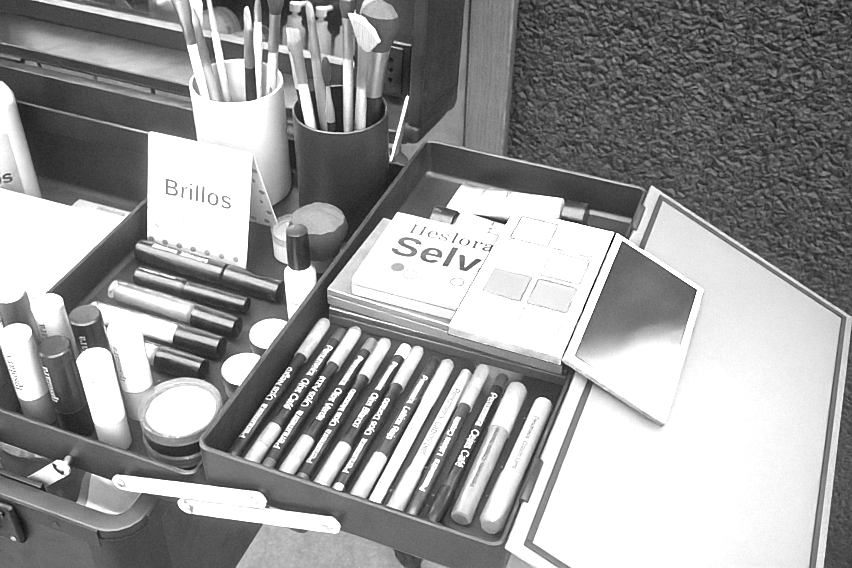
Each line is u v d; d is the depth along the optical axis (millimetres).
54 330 642
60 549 644
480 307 636
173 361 686
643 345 638
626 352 628
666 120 1239
